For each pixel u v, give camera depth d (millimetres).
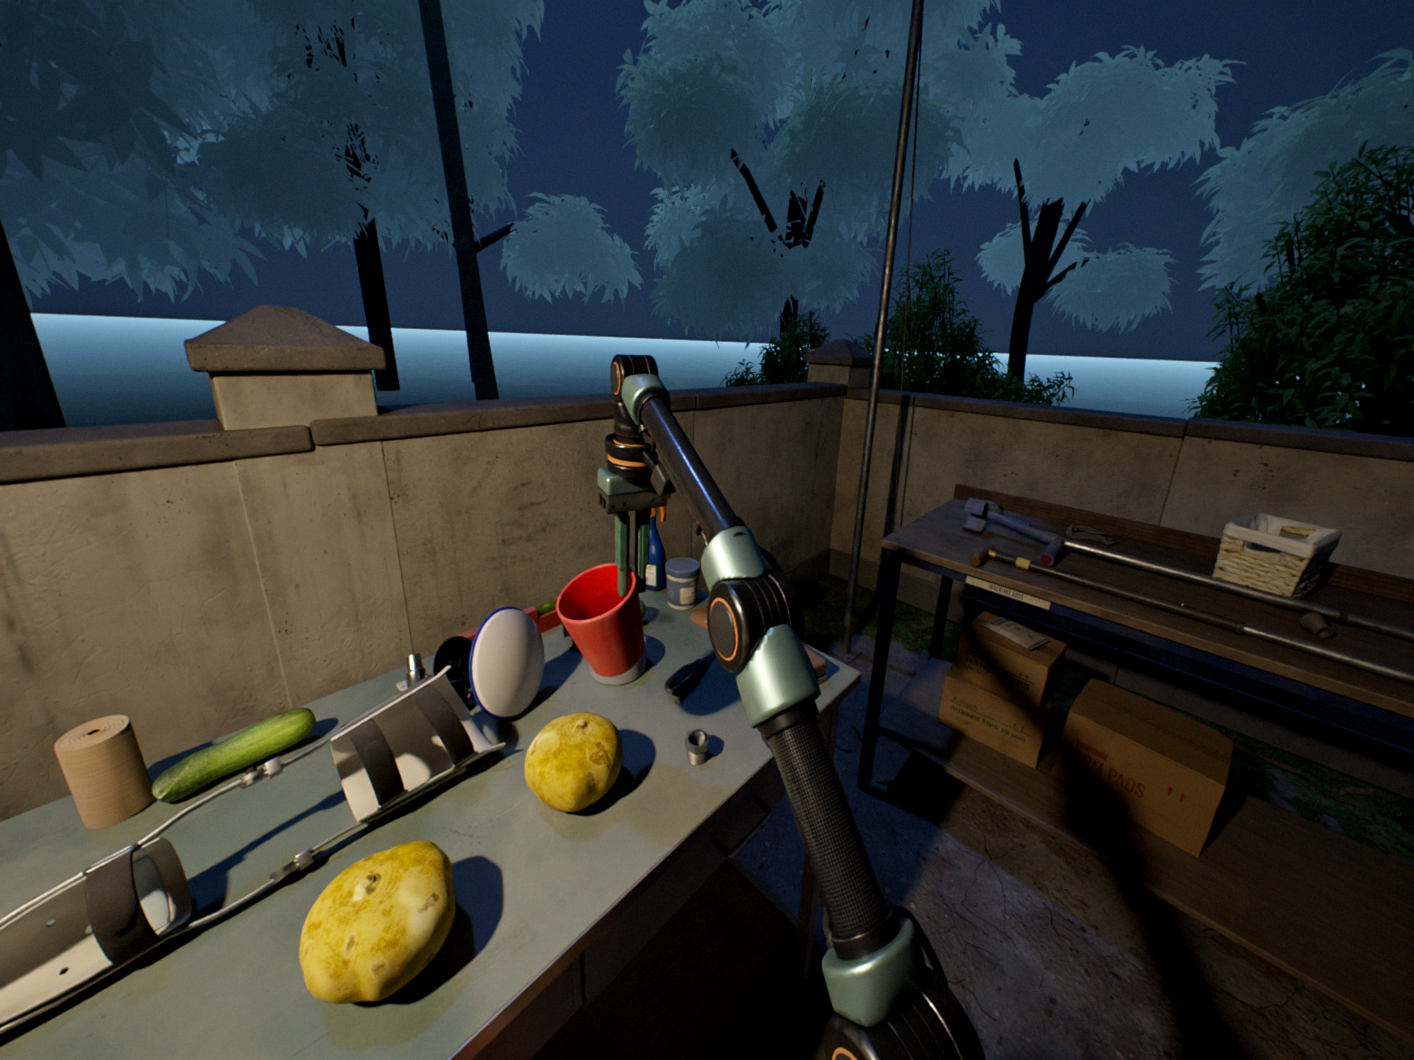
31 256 9039
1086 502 2310
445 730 647
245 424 1113
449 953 500
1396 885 1242
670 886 671
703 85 11364
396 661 1451
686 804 671
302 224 10878
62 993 441
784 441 2686
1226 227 12210
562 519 1766
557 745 642
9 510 910
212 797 537
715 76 10881
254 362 1082
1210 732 1402
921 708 1786
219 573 1135
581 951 525
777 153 13592
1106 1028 1151
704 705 855
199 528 1097
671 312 13355
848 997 299
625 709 838
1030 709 1525
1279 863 1284
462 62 12218
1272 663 971
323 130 9008
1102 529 1639
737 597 372
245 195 9465
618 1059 921
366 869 483
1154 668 2237
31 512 928
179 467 1056
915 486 2860
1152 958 1289
